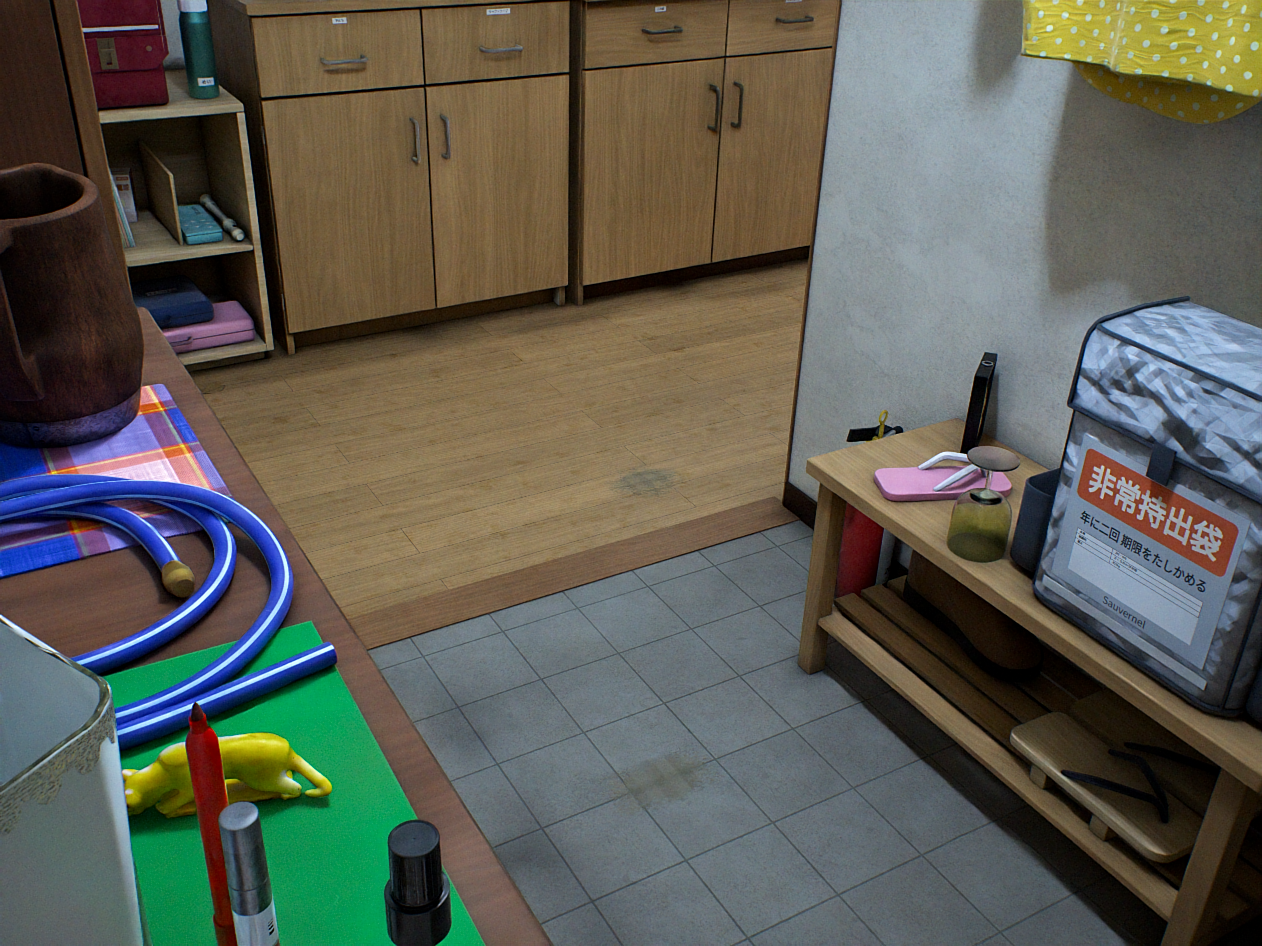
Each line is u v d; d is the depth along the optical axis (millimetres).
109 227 1140
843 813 1956
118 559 802
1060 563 1674
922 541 1866
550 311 3743
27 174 928
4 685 398
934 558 1851
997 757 1896
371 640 2300
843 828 1928
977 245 2099
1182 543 1497
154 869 577
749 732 2114
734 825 1926
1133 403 1509
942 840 1913
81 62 1070
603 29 3404
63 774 341
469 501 2754
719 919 1768
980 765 2062
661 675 2240
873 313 2370
